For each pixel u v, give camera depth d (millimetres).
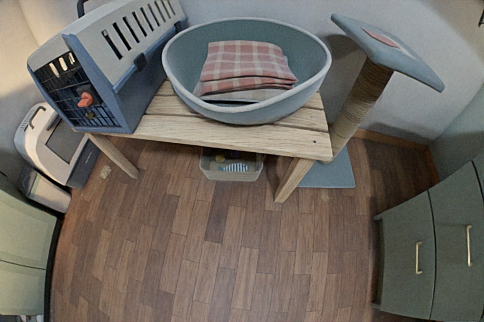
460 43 184
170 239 598
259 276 525
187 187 713
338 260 530
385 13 302
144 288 483
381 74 319
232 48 408
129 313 412
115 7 208
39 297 248
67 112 334
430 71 210
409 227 362
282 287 498
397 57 205
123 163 623
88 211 636
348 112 479
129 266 525
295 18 430
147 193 697
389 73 307
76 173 631
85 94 236
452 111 444
